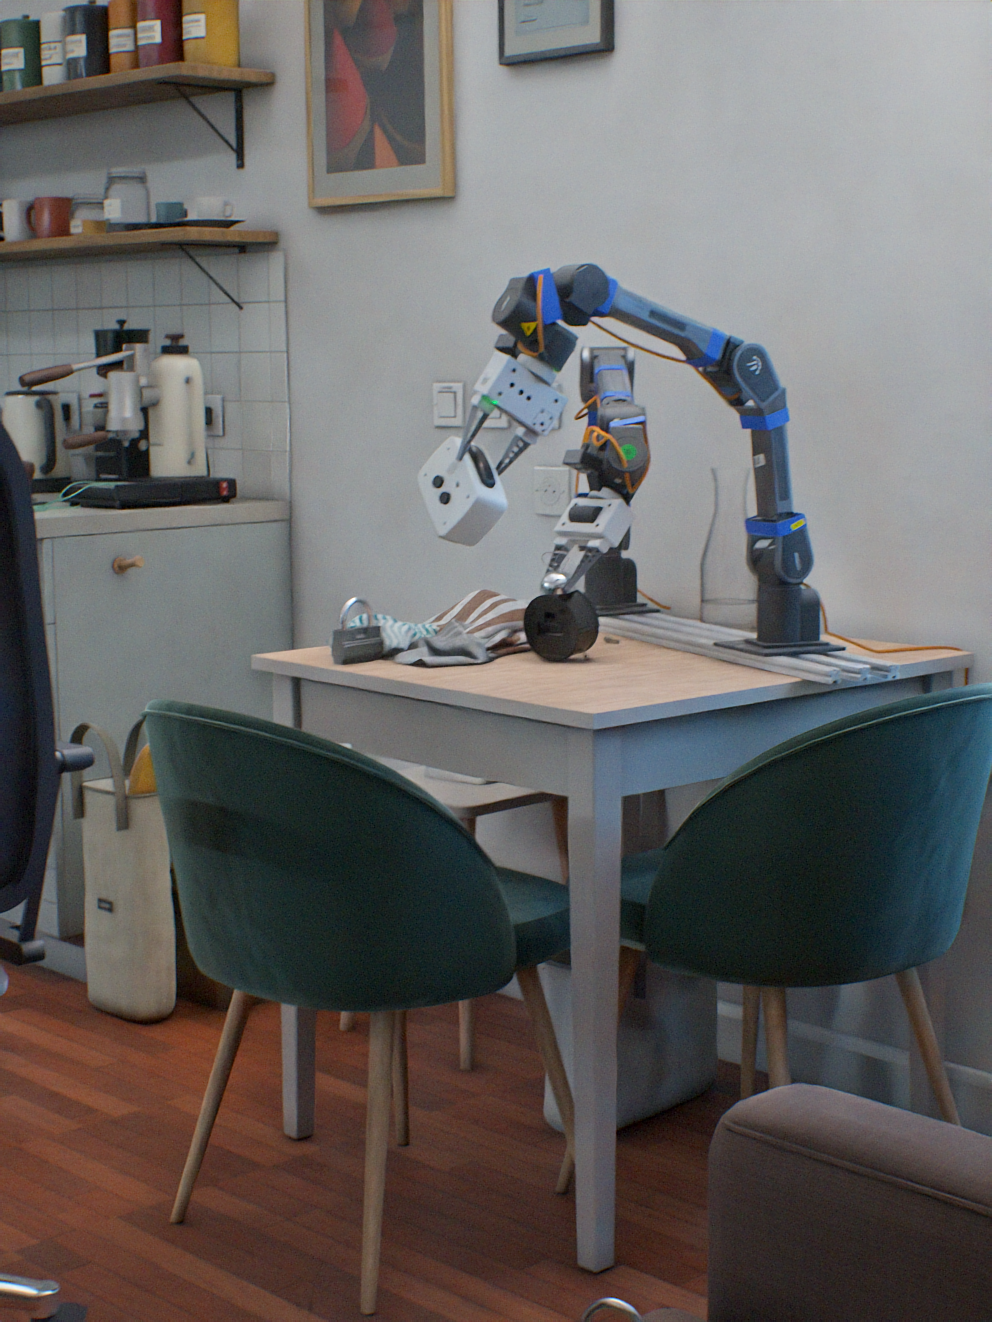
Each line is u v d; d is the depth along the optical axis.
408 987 2.699
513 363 2.834
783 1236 1.690
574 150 3.732
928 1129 1.674
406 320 4.089
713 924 2.796
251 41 4.335
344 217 4.187
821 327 3.392
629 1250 2.906
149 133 4.616
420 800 2.649
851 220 3.329
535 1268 2.851
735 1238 1.727
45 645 2.354
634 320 2.910
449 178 3.944
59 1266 2.870
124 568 4.107
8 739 2.374
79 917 4.138
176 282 4.588
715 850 2.772
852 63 3.298
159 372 4.303
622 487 3.151
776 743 2.978
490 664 3.119
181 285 4.577
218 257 4.474
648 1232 2.965
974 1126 3.325
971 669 3.257
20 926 2.663
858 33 3.284
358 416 4.219
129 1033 3.856
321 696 3.174
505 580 3.968
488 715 2.895
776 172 3.424
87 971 4.003
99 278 4.793
